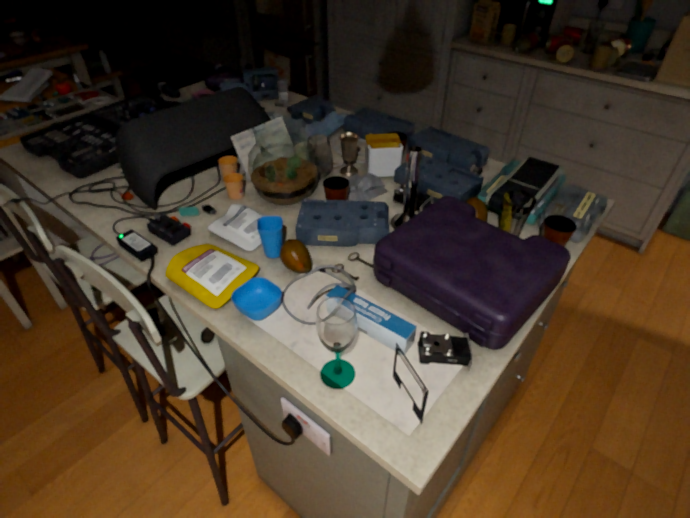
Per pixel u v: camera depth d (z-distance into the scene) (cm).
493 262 100.2
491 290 93.6
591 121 241.8
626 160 240.4
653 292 237.1
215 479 147.7
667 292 237.0
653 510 156.6
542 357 205.8
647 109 222.5
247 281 104.8
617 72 222.0
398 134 157.7
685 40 200.9
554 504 158.2
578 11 269.2
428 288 98.5
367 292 108.6
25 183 177.2
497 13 252.0
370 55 308.9
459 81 278.8
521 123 267.0
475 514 155.8
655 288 239.3
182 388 117.9
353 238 120.3
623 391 192.3
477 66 266.7
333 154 161.2
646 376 197.9
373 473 91.5
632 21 242.7
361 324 97.3
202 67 230.5
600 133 241.9
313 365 92.4
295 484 136.8
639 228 254.0
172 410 186.1
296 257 109.8
